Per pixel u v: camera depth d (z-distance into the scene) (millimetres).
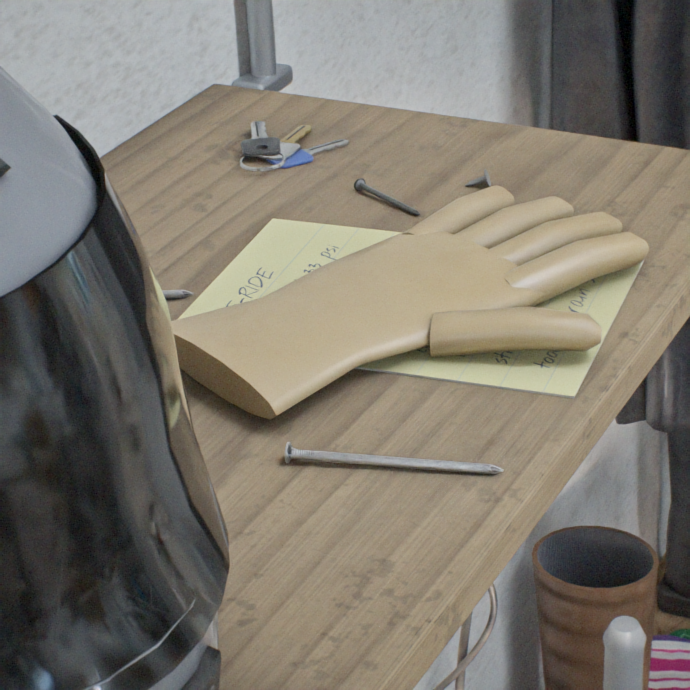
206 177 1036
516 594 1884
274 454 771
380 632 659
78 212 513
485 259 877
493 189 944
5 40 975
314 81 1295
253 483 752
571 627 1807
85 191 526
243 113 1121
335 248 941
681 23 1506
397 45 1403
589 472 2030
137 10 1082
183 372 837
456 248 887
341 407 802
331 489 745
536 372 817
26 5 986
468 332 822
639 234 939
